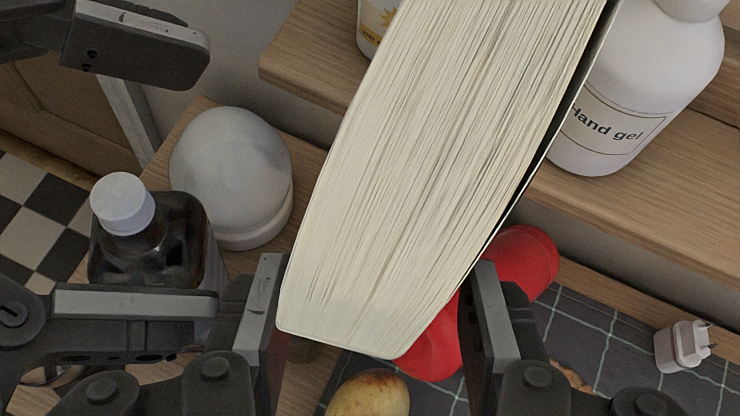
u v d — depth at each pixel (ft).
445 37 0.449
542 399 0.356
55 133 4.545
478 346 0.407
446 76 0.445
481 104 0.442
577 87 0.465
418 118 0.442
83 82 3.616
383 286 0.426
